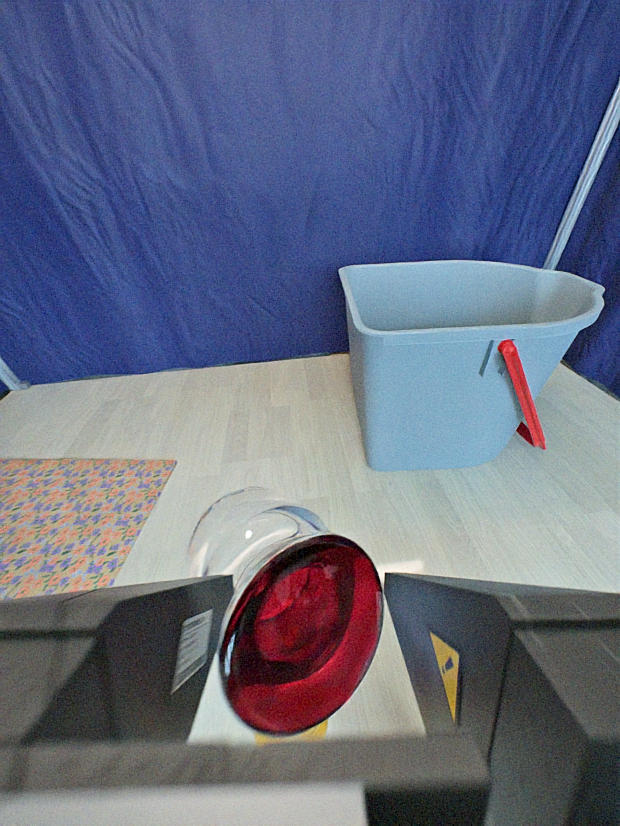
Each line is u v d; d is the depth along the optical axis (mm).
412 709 281
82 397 713
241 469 519
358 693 291
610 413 590
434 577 97
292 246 655
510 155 594
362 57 488
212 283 683
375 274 553
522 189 639
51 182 531
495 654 54
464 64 511
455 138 573
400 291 573
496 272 526
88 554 408
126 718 55
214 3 436
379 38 476
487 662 56
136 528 436
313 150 559
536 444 452
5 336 684
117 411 664
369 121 537
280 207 606
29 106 474
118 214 579
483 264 530
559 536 403
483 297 557
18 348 705
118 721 53
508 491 461
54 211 556
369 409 416
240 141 532
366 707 284
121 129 504
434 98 528
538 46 504
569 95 551
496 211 655
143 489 490
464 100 541
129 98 484
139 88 481
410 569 379
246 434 588
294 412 635
